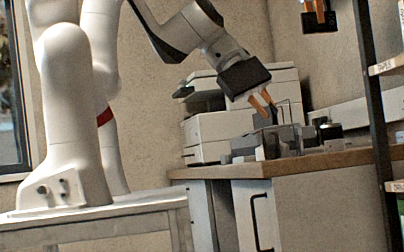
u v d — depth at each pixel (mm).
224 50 1744
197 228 2628
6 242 1307
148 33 1705
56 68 1430
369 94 1588
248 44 3291
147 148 3168
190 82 2816
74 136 1471
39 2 1492
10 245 1307
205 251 2516
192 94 2823
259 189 1687
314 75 2814
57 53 1410
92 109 1508
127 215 1324
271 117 2342
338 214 1594
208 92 2820
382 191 1580
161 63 3211
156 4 3228
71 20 1555
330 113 2594
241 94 1722
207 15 1690
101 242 3099
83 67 1451
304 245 1574
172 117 3200
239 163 1899
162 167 3174
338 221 1593
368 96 1594
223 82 1726
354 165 1611
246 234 1871
